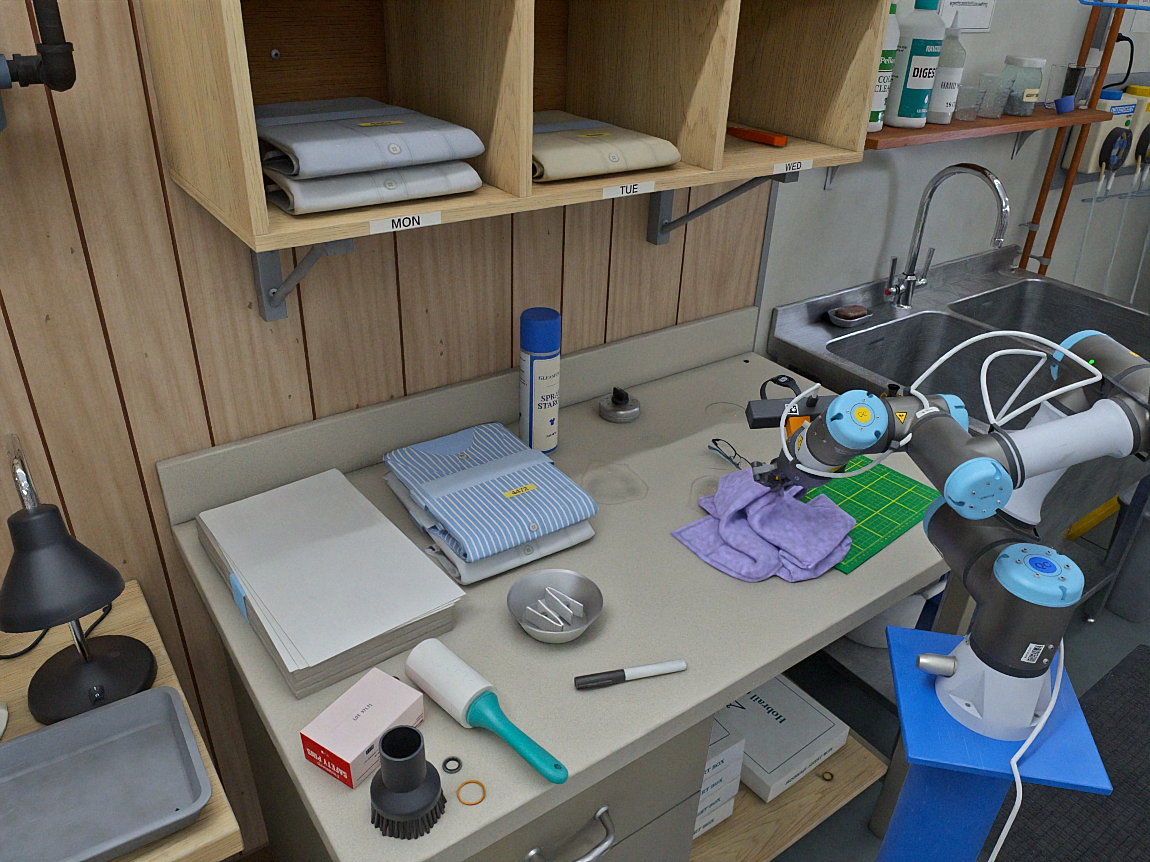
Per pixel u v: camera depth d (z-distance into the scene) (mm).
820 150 1252
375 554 1100
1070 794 1898
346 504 1195
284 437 1259
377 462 1377
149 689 1000
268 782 1336
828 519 1203
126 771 942
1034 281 2277
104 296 1054
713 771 1482
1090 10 2097
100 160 988
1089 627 2401
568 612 1058
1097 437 849
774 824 1595
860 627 2006
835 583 1160
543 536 1178
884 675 1942
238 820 1561
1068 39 2092
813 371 1795
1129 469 1919
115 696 1014
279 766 1175
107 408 1113
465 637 1044
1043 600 890
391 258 1265
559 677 992
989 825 1065
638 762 1018
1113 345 930
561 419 1533
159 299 1095
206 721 1424
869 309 2022
